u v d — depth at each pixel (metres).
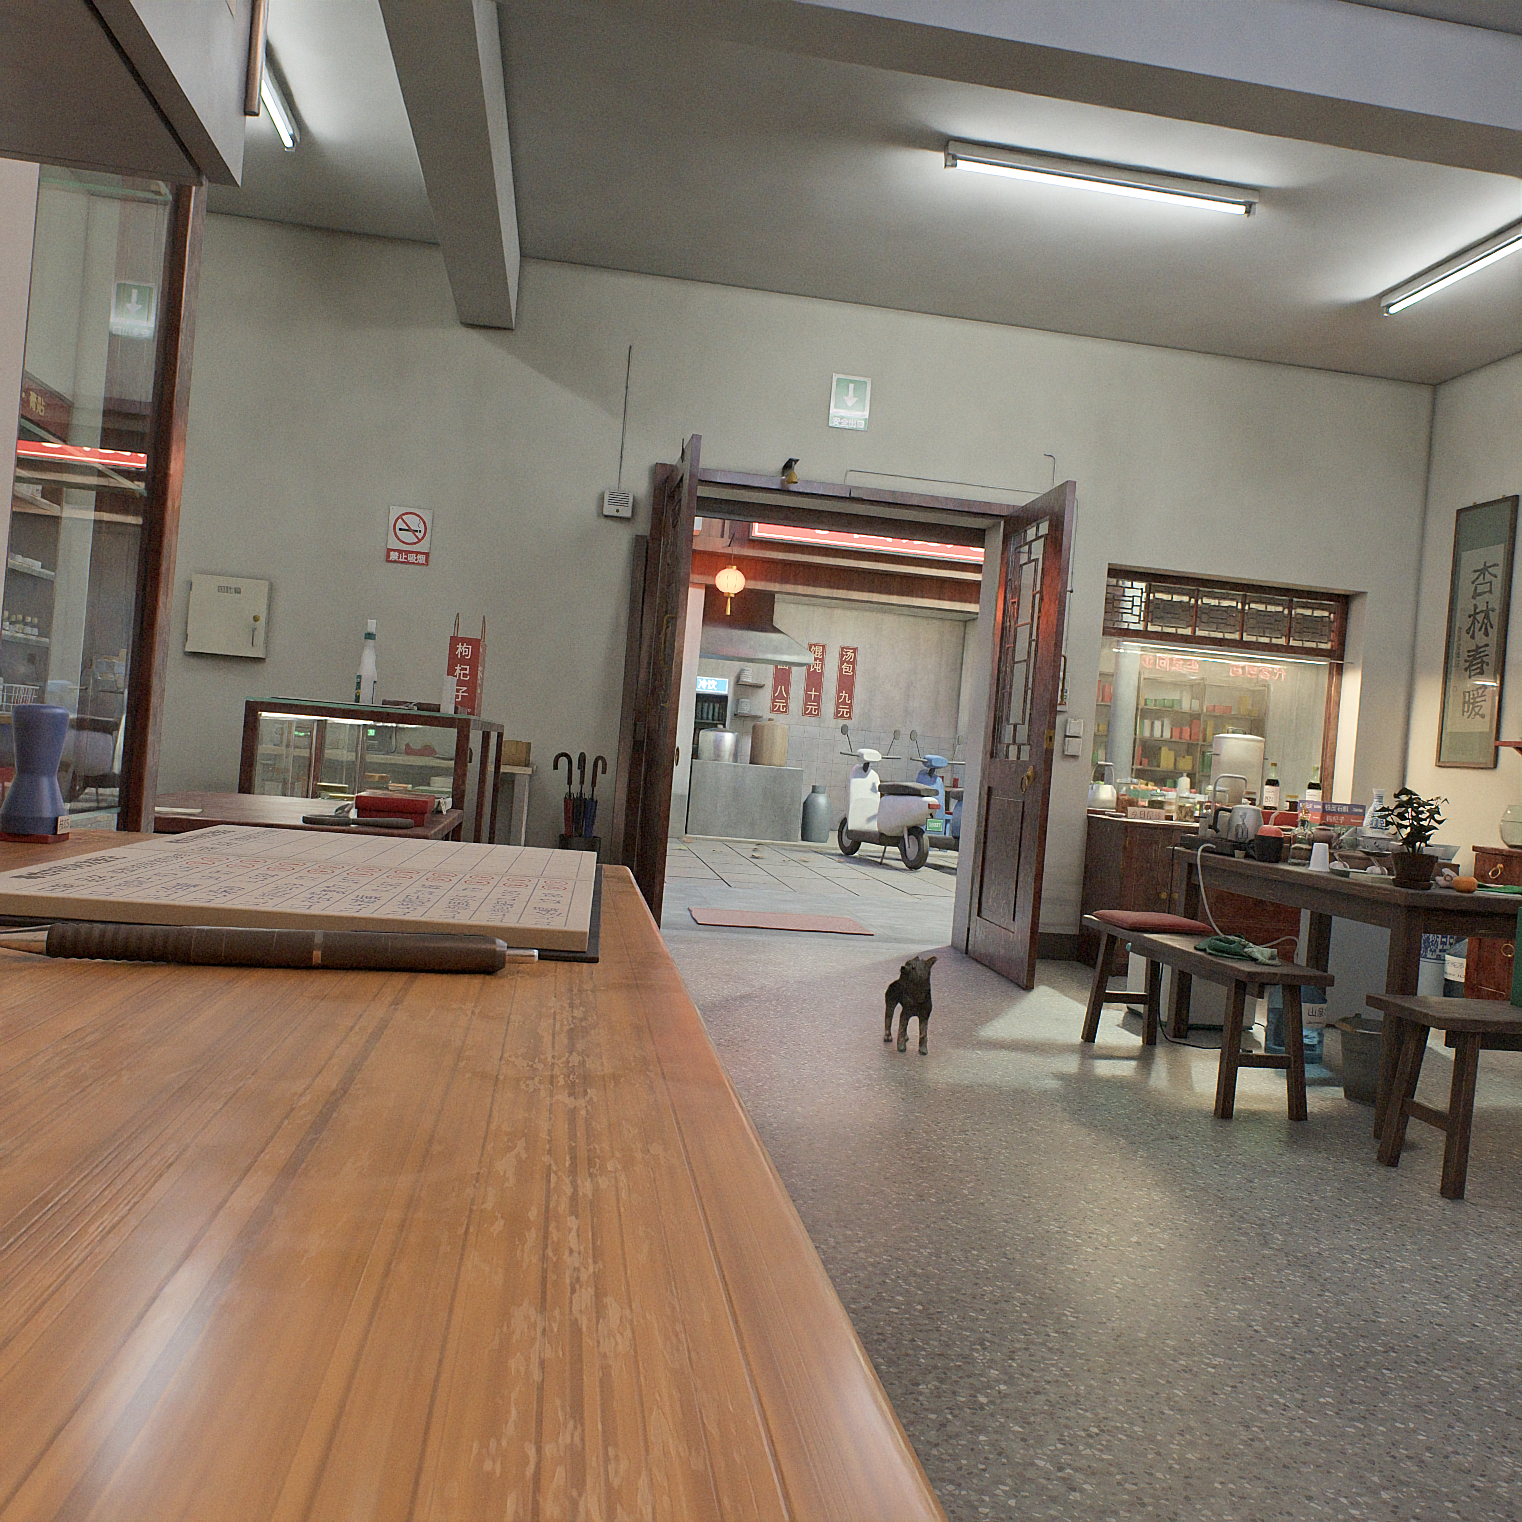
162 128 0.568
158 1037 0.252
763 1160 0.208
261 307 5.857
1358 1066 3.926
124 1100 0.211
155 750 1.295
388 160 5.124
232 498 5.849
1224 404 6.600
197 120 0.564
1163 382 6.546
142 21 0.486
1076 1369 2.001
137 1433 0.115
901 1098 3.541
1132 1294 2.314
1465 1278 2.533
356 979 0.325
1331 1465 1.777
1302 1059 3.659
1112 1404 1.898
